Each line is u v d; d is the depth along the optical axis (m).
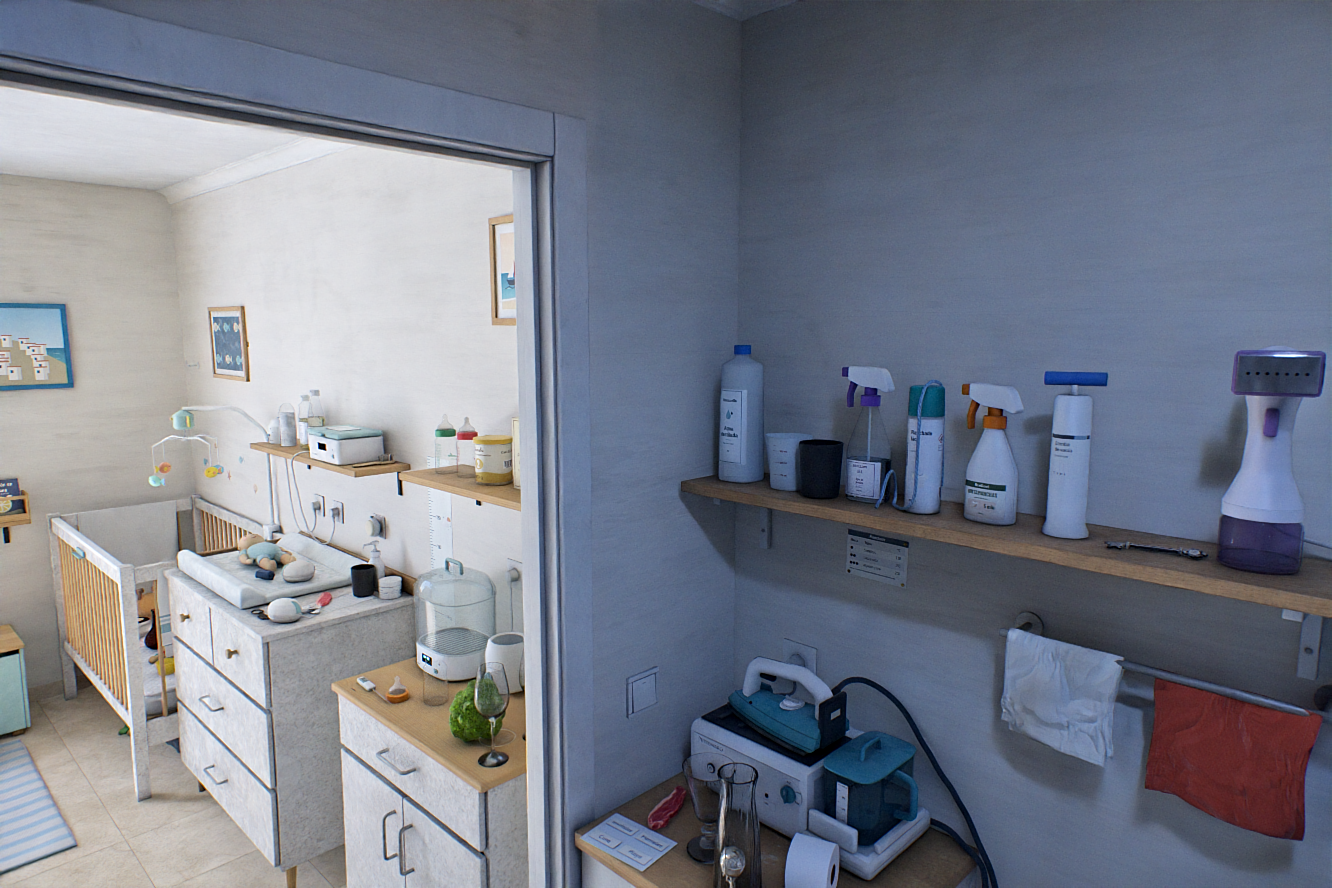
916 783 1.451
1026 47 1.327
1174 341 1.223
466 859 1.960
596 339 1.515
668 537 1.702
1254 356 1.006
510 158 1.389
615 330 1.546
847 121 1.559
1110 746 1.276
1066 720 1.301
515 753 2.001
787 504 1.494
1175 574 1.073
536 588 1.528
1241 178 1.151
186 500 4.458
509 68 1.334
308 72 1.106
